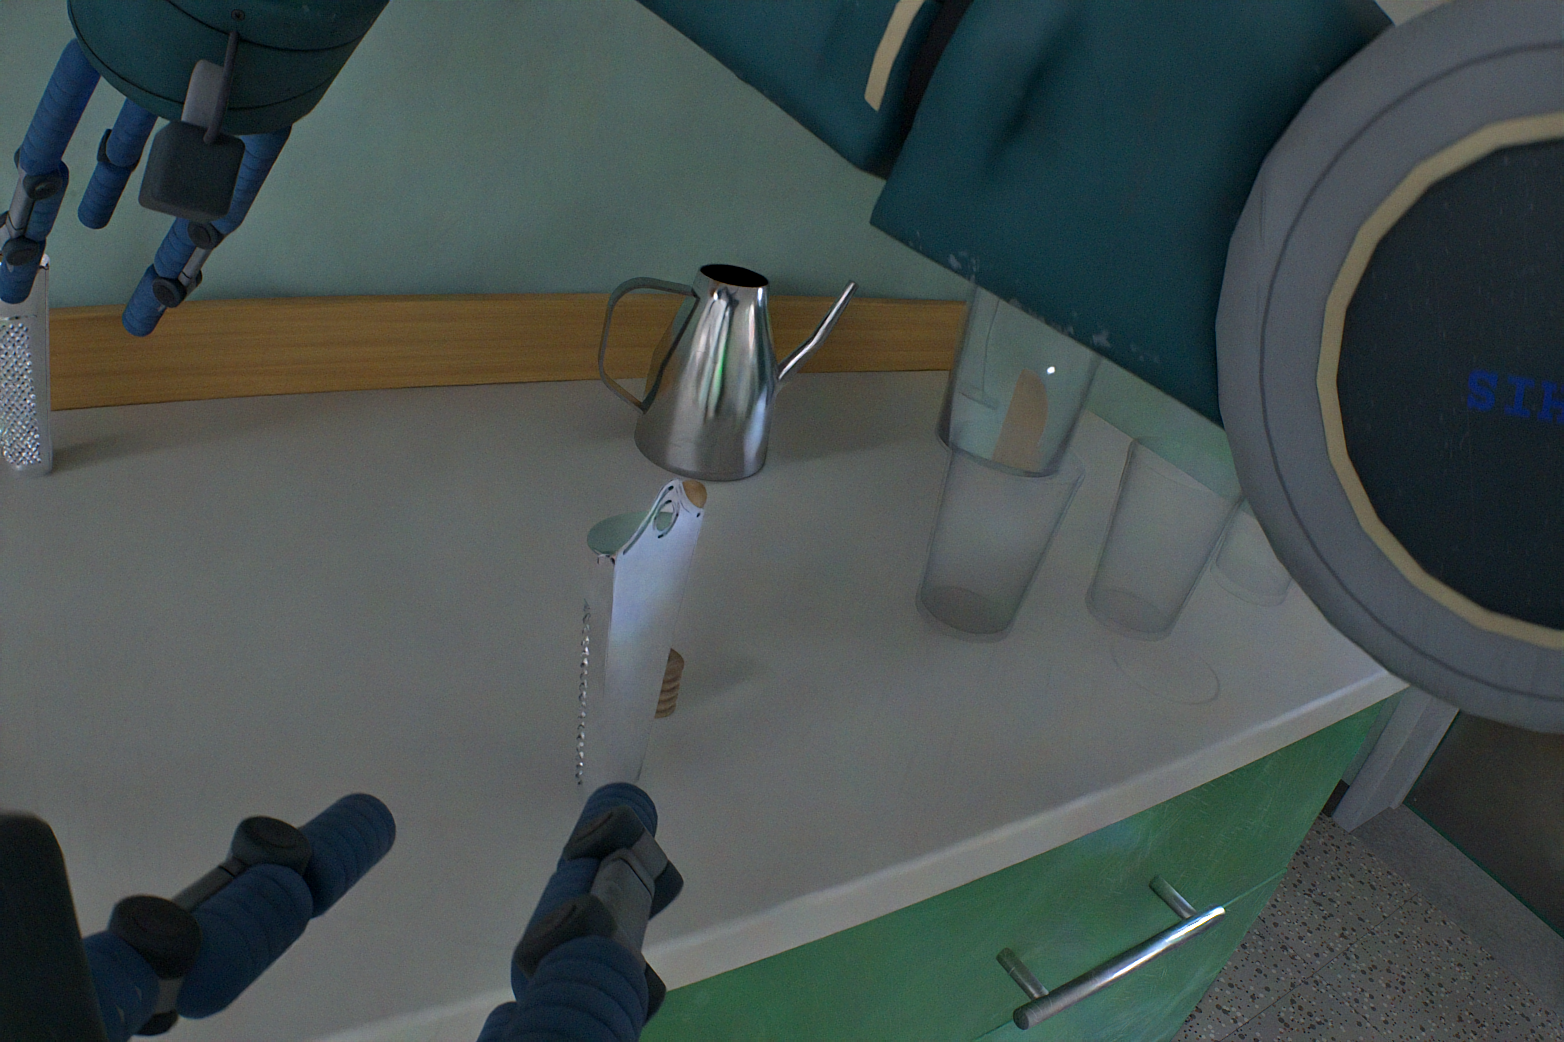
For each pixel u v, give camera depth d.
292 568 0.495
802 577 0.589
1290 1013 1.509
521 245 0.722
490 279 0.723
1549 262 0.103
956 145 0.161
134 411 0.589
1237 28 0.131
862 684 0.515
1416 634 0.131
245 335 0.612
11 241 0.350
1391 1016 1.525
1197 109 0.139
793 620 0.551
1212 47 0.134
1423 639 0.131
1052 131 0.153
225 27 0.274
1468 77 0.105
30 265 0.369
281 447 0.590
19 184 0.334
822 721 0.484
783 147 0.789
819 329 0.669
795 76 0.177
